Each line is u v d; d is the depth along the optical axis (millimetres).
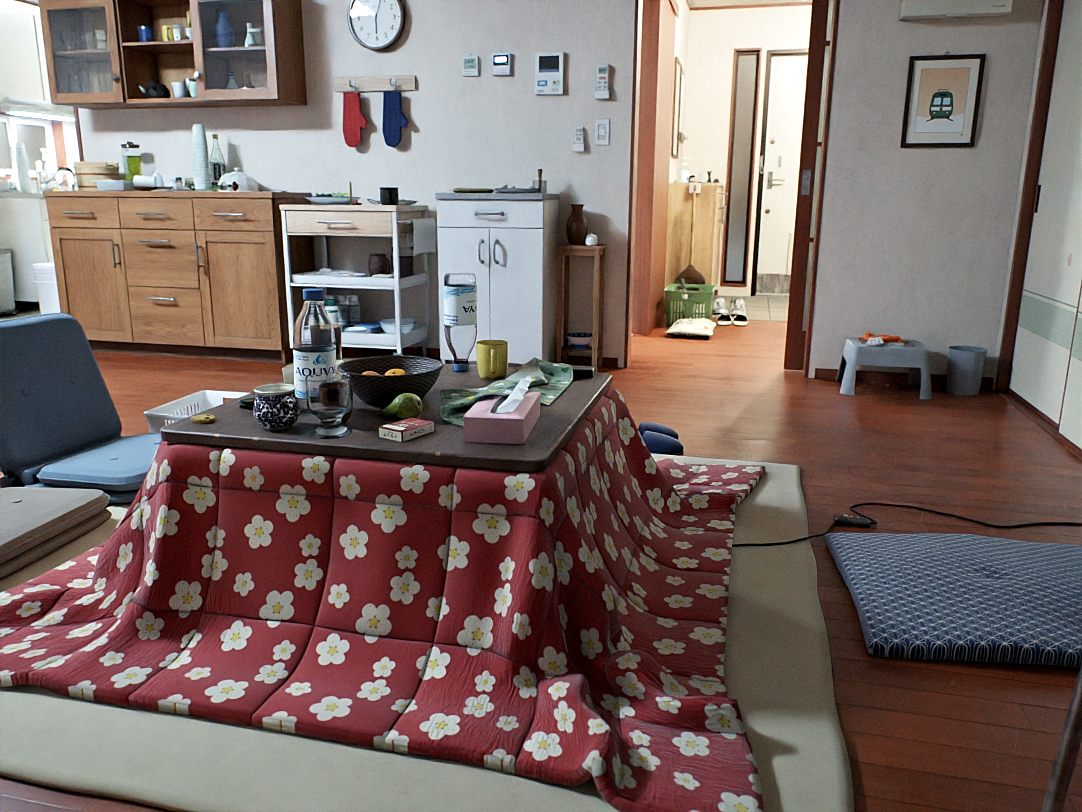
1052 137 3409
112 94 4301
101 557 1710
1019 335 3658
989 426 3209
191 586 1605
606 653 1456
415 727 1320
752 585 1855
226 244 4218
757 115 7086
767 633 1648
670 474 2509
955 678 1516
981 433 3112
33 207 5851
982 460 2789
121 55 4260
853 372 3686
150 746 1297
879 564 1846
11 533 1878
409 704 1384
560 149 4099
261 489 1604
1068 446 2934
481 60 4092
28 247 5937
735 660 1556
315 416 1774
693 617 1673
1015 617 1612
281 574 1578
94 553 1952
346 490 1563
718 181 6724
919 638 1577
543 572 1438
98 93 4323
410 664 1463
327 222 3964
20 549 1870
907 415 3365
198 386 3789
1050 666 1557
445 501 1516
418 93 4205
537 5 3971
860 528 2205
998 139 3637
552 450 1556
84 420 2637
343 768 1253
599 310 4187
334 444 1578
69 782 1216
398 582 1523
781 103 7096
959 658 1558
